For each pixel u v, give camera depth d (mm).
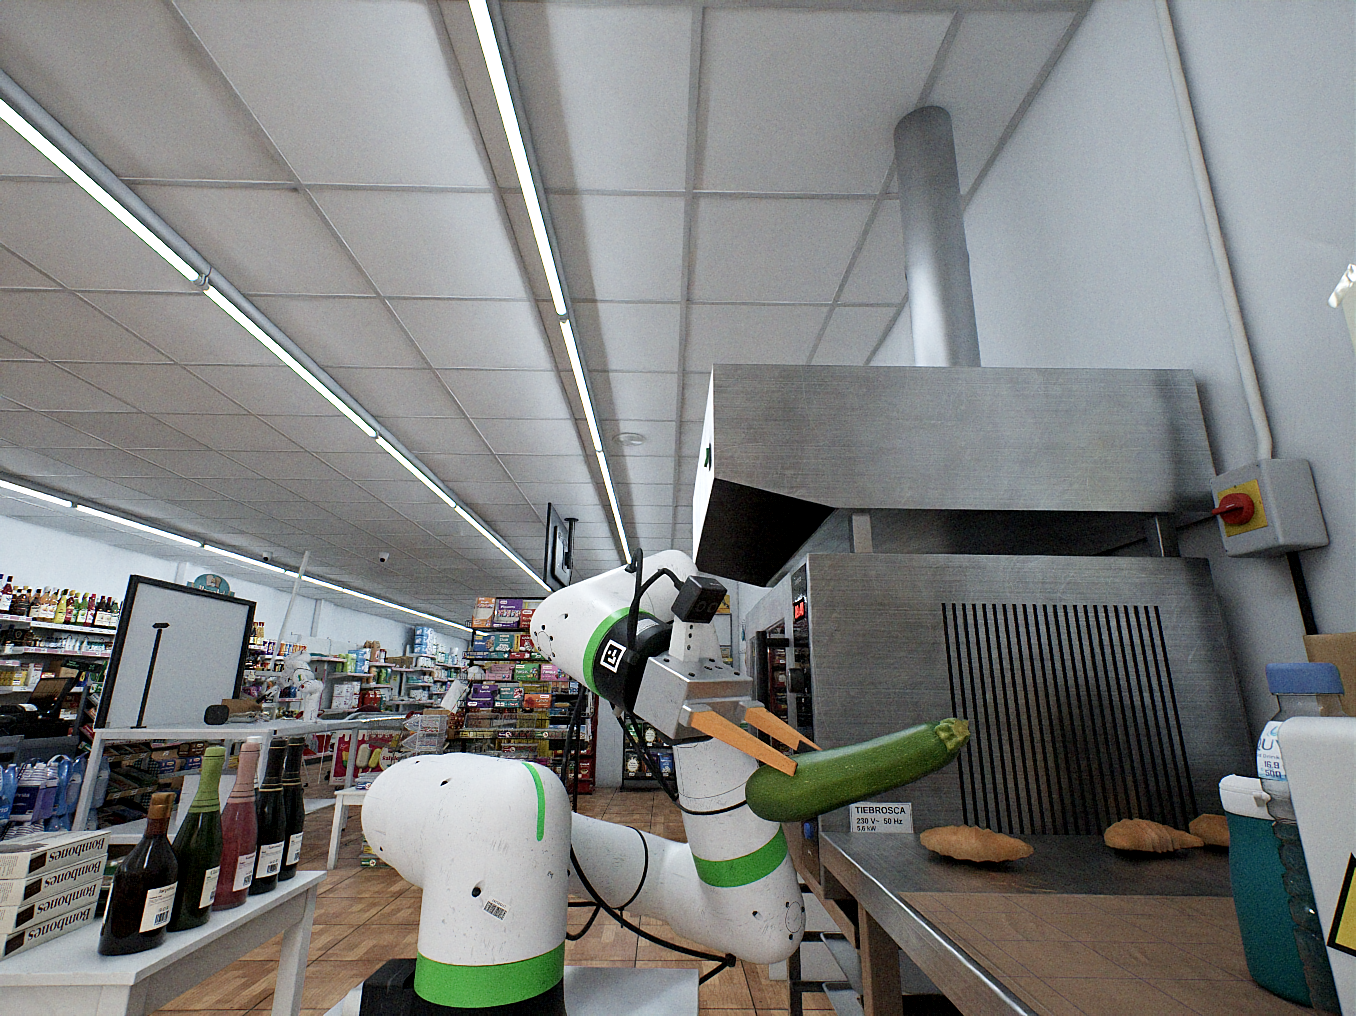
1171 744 1009
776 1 1512
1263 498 981
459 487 5120
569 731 818
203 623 5338
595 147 1921
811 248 2346
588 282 2551
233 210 2194
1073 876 738
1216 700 1027
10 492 5359
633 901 926
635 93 1749
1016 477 1120
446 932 584
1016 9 1528
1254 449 1079
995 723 1014
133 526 6433
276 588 10203
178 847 1282
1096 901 644
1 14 1576
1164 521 1129
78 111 1831
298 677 4989
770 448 1128
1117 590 1071
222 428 4012
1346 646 733
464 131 1874
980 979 472
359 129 1872
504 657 5270
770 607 1452
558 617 746
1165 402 1161
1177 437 1144
